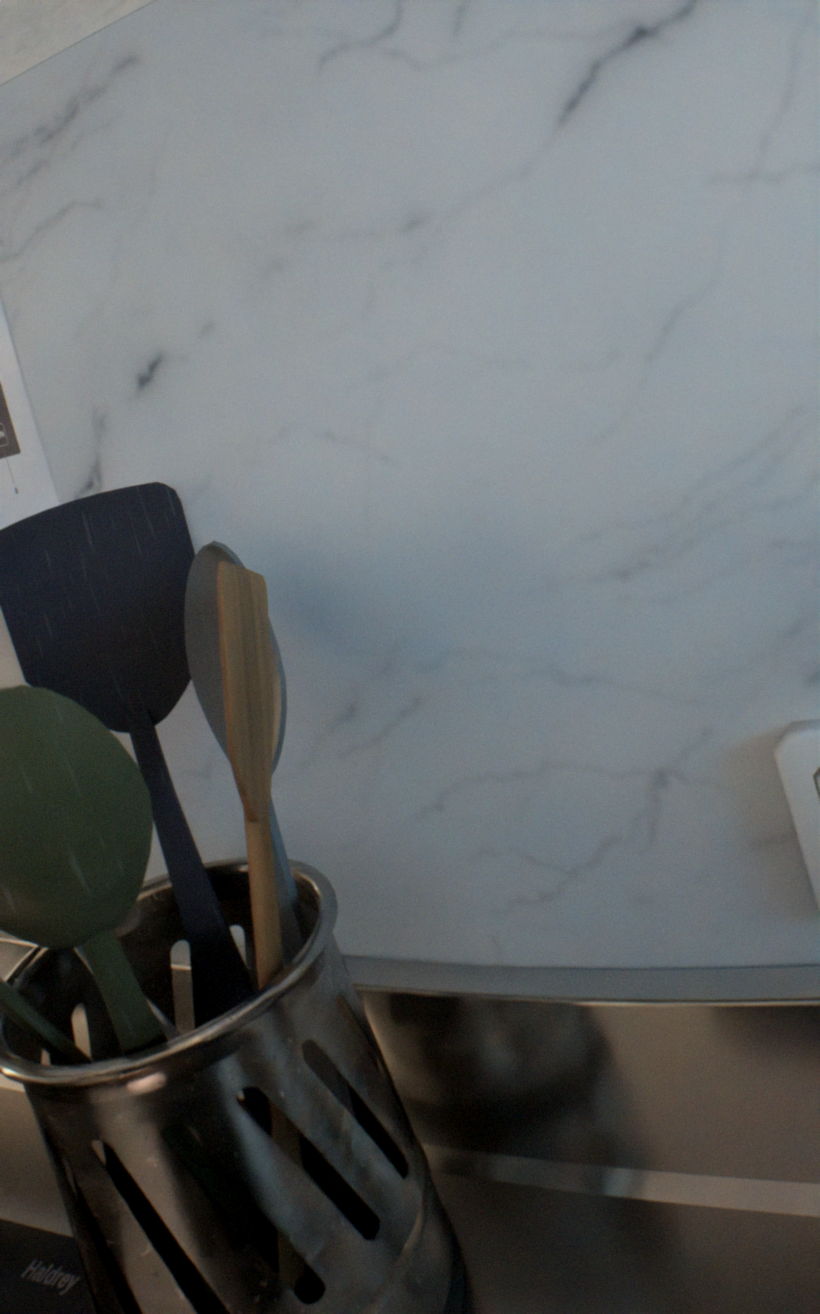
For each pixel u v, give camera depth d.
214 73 0.434
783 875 0.370
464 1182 0.399
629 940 0.396
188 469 0.456
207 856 0.479
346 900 0.448
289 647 0.444
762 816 0.371
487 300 0.395
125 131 0.455
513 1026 0.394
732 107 0.357
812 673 0.361
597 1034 0.379
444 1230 0.353
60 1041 0.314
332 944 0.361
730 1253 0.337
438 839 0.425
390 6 0.401
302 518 0.435
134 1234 0.287
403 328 0.409
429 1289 0.328
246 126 0.430
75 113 0.466
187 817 0.480
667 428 0.374
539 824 0.406
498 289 0.393
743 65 0.355
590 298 0.381
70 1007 0.362
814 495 0.356
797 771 0.355
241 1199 0.319
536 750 0.404
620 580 0.385
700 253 0.365
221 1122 0.295
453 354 0.402
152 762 0.415
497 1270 0.353
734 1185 0.360
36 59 0.485
